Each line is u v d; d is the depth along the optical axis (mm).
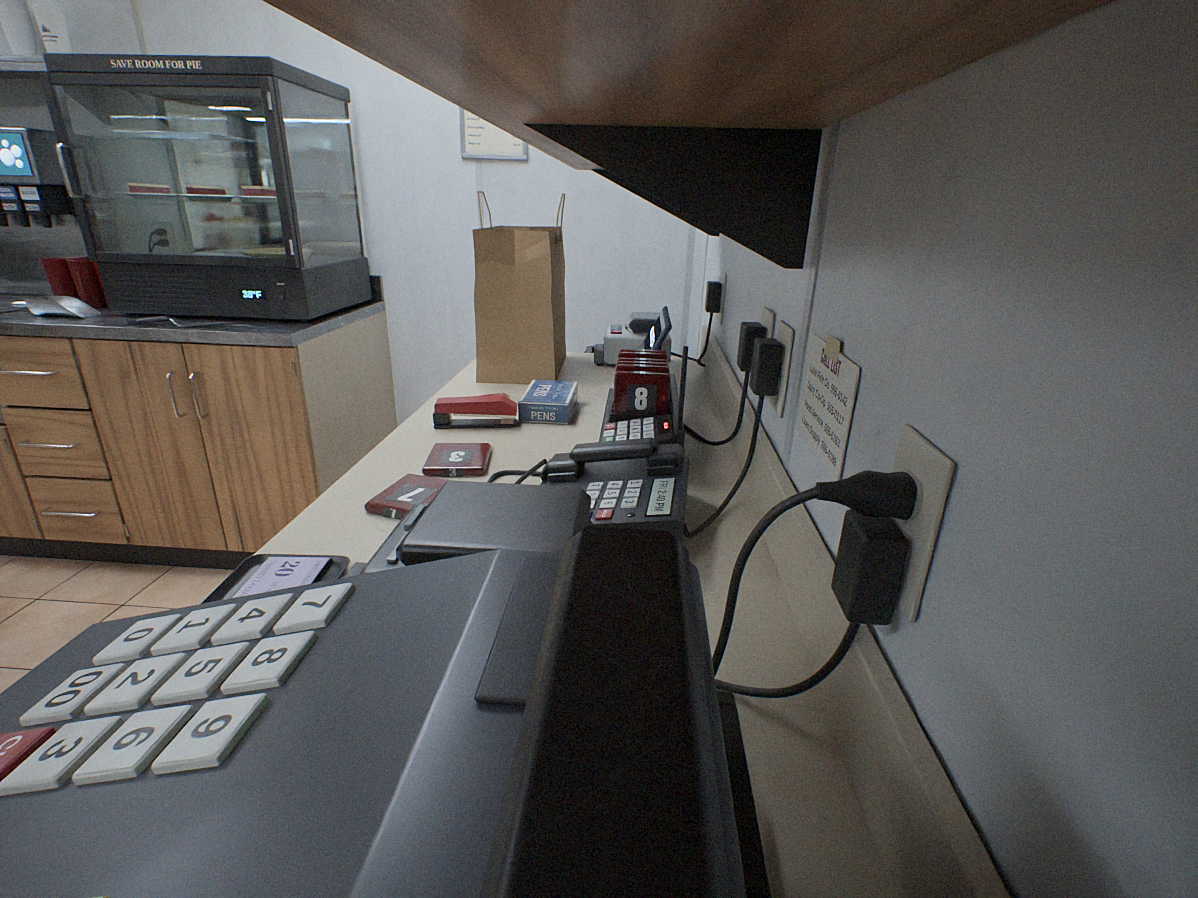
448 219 2325
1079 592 254
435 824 183
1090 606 247
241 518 2055
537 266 1279
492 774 200
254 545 2090
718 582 660
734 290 1237
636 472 807
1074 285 266
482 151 2224
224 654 290
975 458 336
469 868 171
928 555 375
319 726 231
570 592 121
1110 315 244
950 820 311
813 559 547
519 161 2235
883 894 362
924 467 381
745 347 879
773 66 370
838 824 403
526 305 1314
